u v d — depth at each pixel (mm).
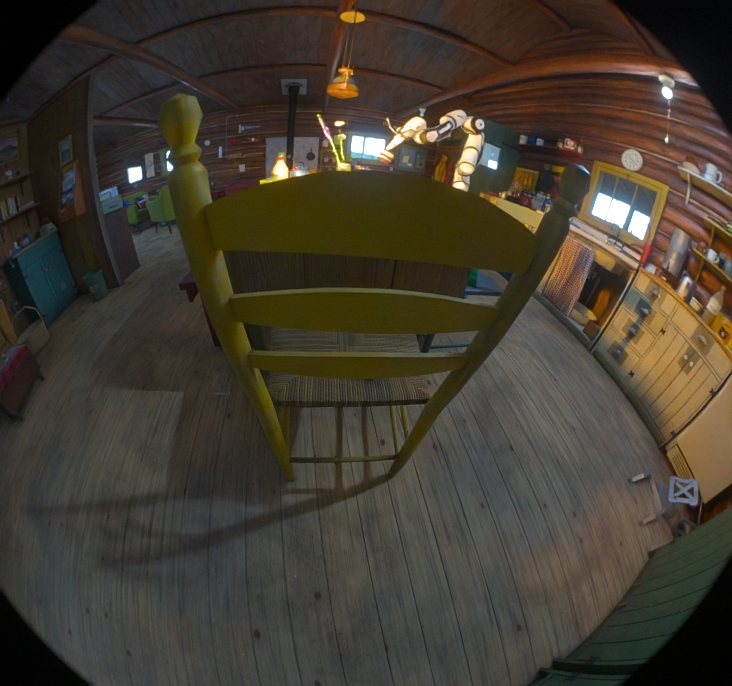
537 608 334
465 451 861
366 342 635
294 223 162
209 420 851
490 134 2211
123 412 771
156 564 386
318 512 656
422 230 168
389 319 242
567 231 166
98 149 2161
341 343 627
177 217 145
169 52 1044
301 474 751
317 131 4030
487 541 577
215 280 200
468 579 480
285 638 320
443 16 1010
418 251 183
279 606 401
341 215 158
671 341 716
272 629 337
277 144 4020
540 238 189
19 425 424
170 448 720
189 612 304
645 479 599
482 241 179
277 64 2165
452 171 4056
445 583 479
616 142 914
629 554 331
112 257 1457
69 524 309
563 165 1759
